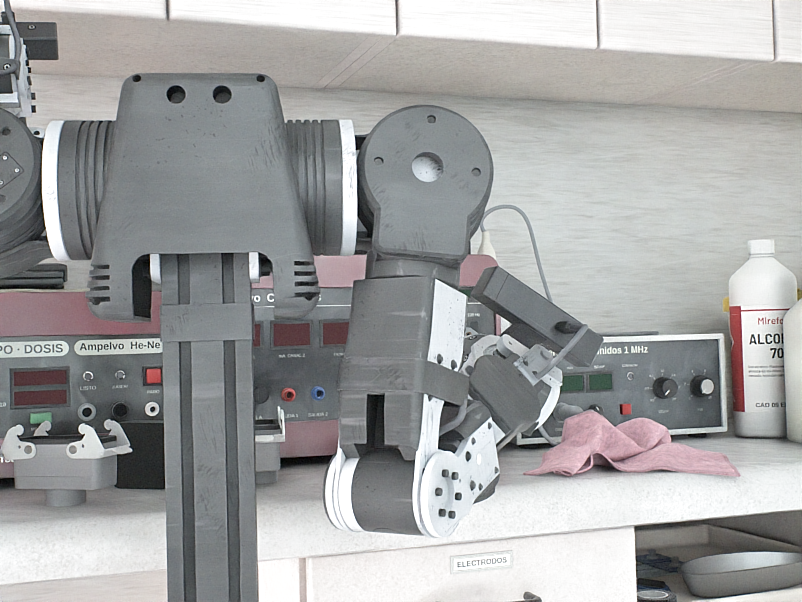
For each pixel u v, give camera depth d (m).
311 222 0.753
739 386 1.508
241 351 0.753
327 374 1.314
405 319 0.743
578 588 1.112
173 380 0.747
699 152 1.848
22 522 0.949
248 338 0.753
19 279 1.214
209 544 0.746
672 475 1.154
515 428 0.816
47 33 1.061
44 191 0.723
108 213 0.718
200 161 0.725
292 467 1.298
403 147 0.759
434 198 0.753
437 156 0.762
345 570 1.032
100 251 0.717
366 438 0.736
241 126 0.729
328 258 1.316
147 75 0.727
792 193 1.907
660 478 1.145
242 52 1.413
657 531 1.602
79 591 1.492
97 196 0.730
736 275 1.518
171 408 0.746
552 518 1.086
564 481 1.118
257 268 0.747
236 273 0.755
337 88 1.632
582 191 1.771
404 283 0.750
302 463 1.336
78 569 0.937
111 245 0.716
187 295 0.760
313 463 1.333
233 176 0.727
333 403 1.315
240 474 0.750
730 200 1.864
